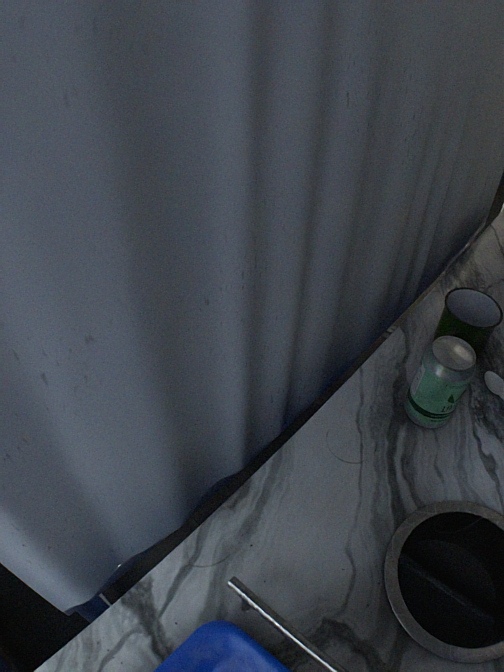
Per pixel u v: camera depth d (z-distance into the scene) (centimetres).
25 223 25.6
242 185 38.0
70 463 40.5
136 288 34.5
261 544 48.4
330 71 39.7
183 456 54.5
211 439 60.1
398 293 88.9
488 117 81.0
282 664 36.7
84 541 48.4
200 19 27.4
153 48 26.0
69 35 21.2
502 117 89.1
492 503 51.3
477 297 68.1
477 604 70.1
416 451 57.0
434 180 75.2
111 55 23.7
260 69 32.9
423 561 77.9
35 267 27.6
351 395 63.6
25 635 110.2
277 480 54.2
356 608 43.2
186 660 37.2
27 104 21.9
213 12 27.5
